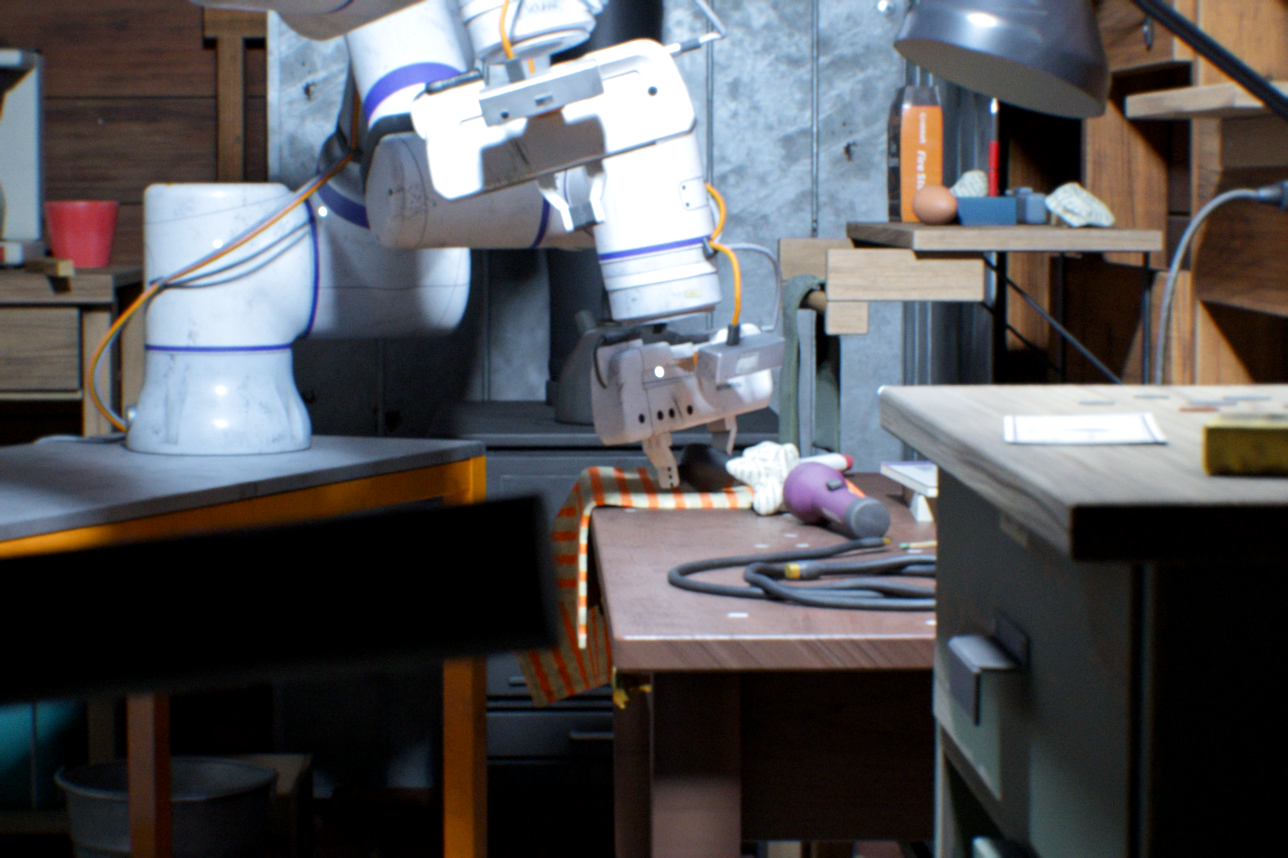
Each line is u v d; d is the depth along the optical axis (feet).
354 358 16.657
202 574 2.089
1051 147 13.810
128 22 16.898
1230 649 3.714
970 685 4.598
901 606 6.785
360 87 9.632
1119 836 3.838
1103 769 3.949
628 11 14.827
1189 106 8.283
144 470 10.893
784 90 16.615
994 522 4.892
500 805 15.761
